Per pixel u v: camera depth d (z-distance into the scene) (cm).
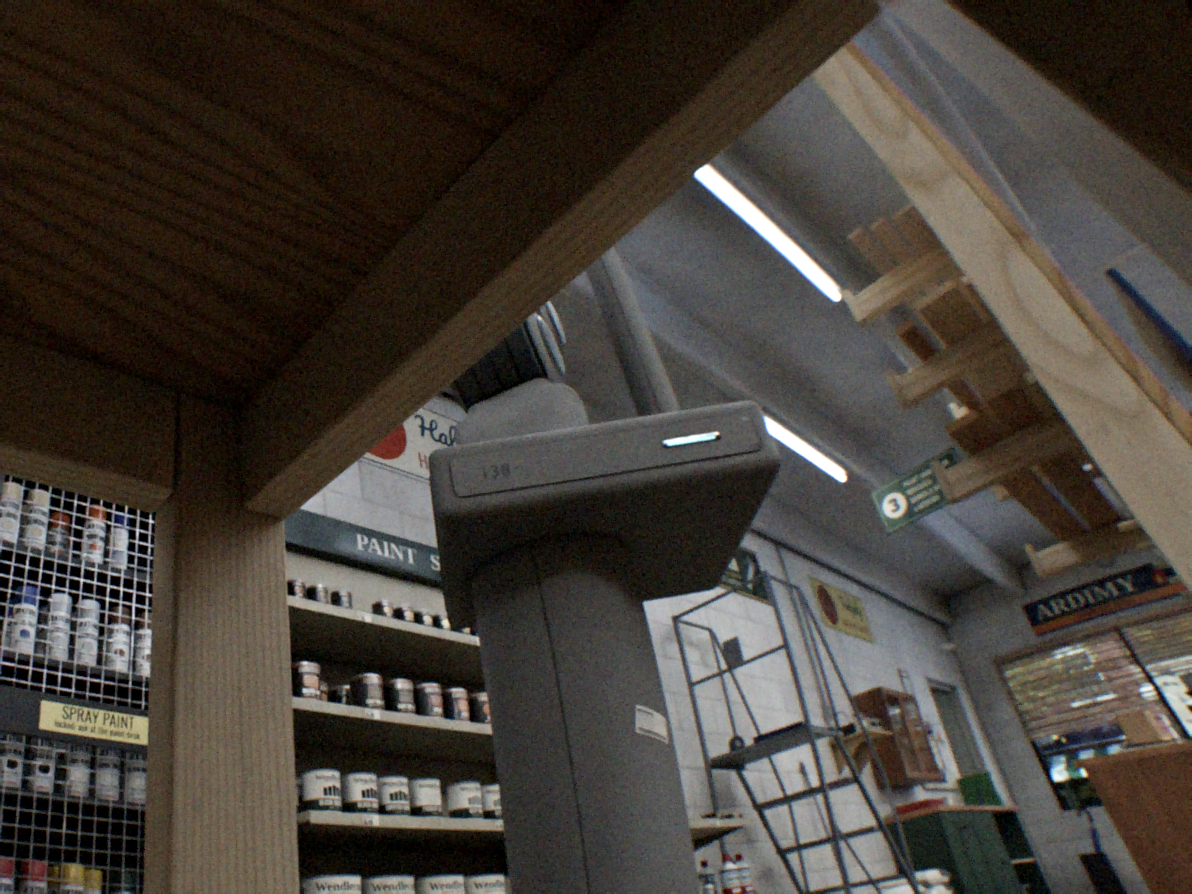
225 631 54.0
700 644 428.1
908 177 111.9
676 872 58.3
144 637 227.2
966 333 133.3
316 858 250.7
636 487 68.6
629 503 70.2
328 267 52.0
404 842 252.6
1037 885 495.5
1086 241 324.1
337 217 48.5
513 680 71.9
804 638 510.6
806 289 371.3
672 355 376.6
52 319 55.9
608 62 35.7
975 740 645.8
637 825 60.1
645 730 64.7
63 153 44.4
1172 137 12.3
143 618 230.3
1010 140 280.3
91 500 258.6
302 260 51.5
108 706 202.2
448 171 45.3
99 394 58.5
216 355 59.2
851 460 462.5
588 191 35.6
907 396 143.6
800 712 459.7
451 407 408.2
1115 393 81.4
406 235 49.0
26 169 45.2
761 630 477.3
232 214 48.3
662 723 66.2
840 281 325.5
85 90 40.9
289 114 42.3
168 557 56.1
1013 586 649.6
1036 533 613.4
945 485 132.8
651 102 32.7
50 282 52.9
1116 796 303.8
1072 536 160.0
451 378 47.2
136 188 46.6
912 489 409.8
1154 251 17.1
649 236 350.7
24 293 53.7
